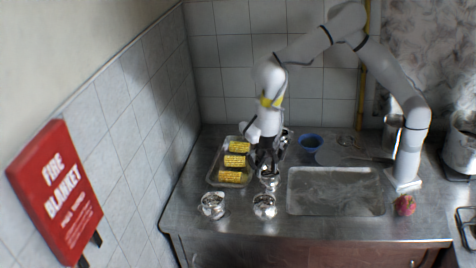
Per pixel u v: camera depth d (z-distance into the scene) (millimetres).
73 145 730
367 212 1186
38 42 655
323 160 1438
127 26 1020
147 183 1189
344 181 1328
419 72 1381
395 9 1258
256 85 1588
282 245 1236
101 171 911
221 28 1464
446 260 1073
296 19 1378
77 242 737
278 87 905
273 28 1420
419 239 1055
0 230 553
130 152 1068
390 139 1390
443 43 1283
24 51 616
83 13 799
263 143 1018
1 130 569
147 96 1169
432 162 1384
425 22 1255
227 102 1669
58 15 708
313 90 1545
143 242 1157
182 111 1496
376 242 1090
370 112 1547
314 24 1375
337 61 1445
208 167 1486
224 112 1704
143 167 1157
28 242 627
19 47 601
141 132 1137
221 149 1517
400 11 1257
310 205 1249
